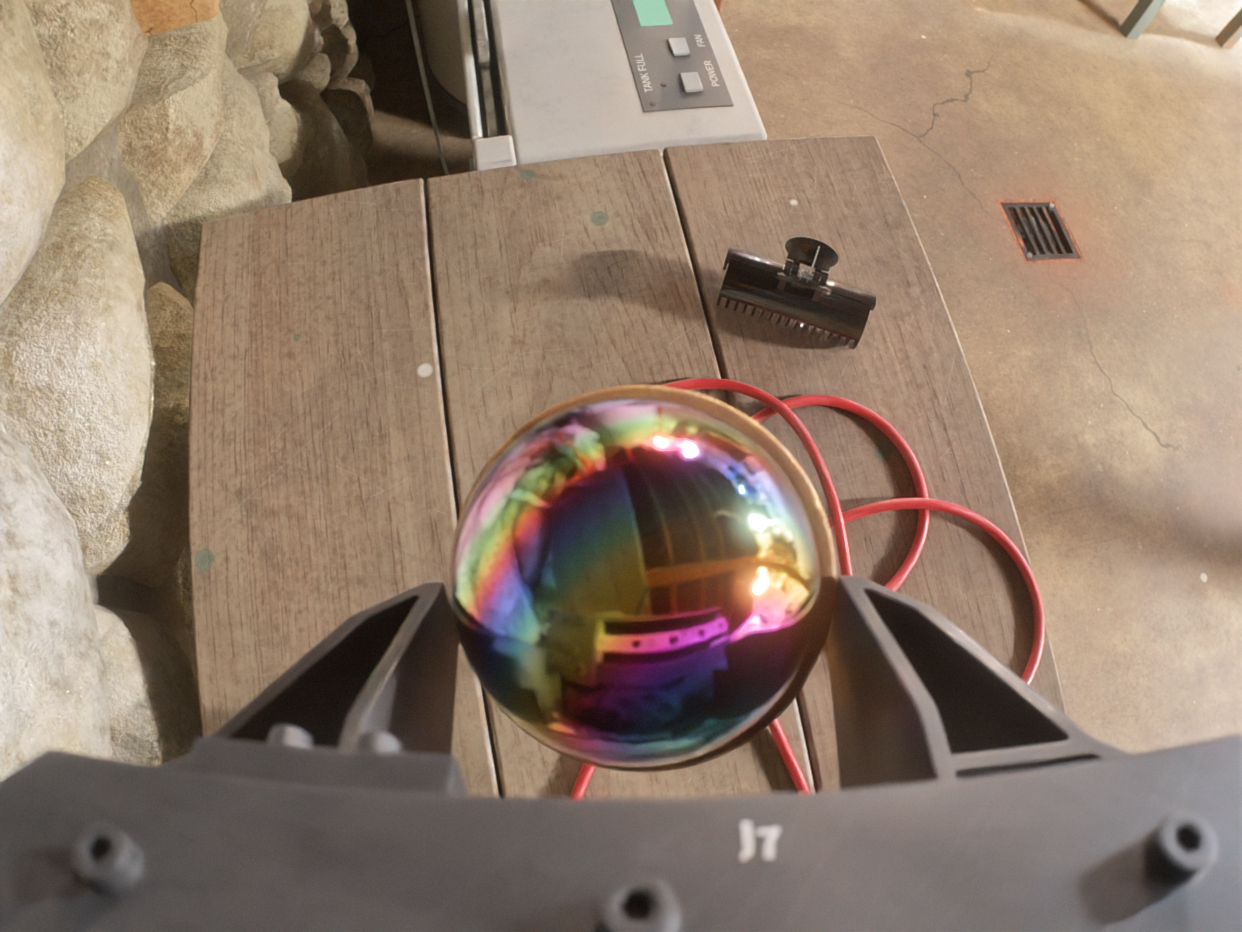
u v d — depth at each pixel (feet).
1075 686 3.840
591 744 0.301
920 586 1.342
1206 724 3.791
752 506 0.298
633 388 0.407
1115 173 5.042
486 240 1.511
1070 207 4.875
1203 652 3.928
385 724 0.293
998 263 4.656
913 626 0.354
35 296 1.135
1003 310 4.544
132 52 1.283
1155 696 3.836
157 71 1.652
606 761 0.316
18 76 0.898
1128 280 4.718
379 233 1.506
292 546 1.303
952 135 4.988
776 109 4.934
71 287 1.163
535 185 1.559
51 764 0.169
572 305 1.474
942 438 1.433
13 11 0.887
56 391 1.119
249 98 2.065
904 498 1.357
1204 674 3.885
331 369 1.409
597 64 2.400
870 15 5.358
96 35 1.161
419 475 1.355
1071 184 4.950
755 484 0.305
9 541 0.866
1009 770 0.283
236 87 2.014
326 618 1.269
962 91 5.153
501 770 1.212
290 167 2.721
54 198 1.012
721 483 0.296
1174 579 4.061
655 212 1.552
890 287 1.530
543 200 1.548
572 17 2.473
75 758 0.171
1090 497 4.190
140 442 1.271
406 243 1.501
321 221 1.510
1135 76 5.480
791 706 1.267
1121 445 4.311
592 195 1.557
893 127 4.962
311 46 2.867
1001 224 4.762
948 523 1.381
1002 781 0.166
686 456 0.299
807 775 1.232
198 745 0.191
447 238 1.508
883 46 5.242
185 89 1.627
